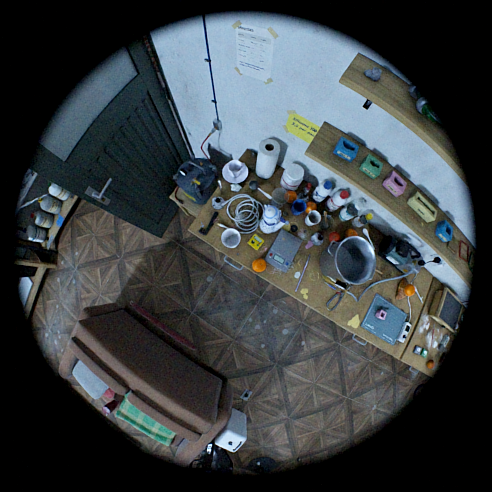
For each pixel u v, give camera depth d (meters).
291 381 1.647
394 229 0.925
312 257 0.991
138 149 1.031
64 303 1.723
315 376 1.654
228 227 1.012
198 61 0.647
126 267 1.813
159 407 0.938
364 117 0.524
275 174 1.068
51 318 1.682
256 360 1.684
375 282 0.971
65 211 1.734
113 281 1.786
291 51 0.449
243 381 1.645
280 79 0.573
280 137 0.868
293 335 1.728
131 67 0.656
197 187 1.147
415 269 0.847
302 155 0.896
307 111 0.646
